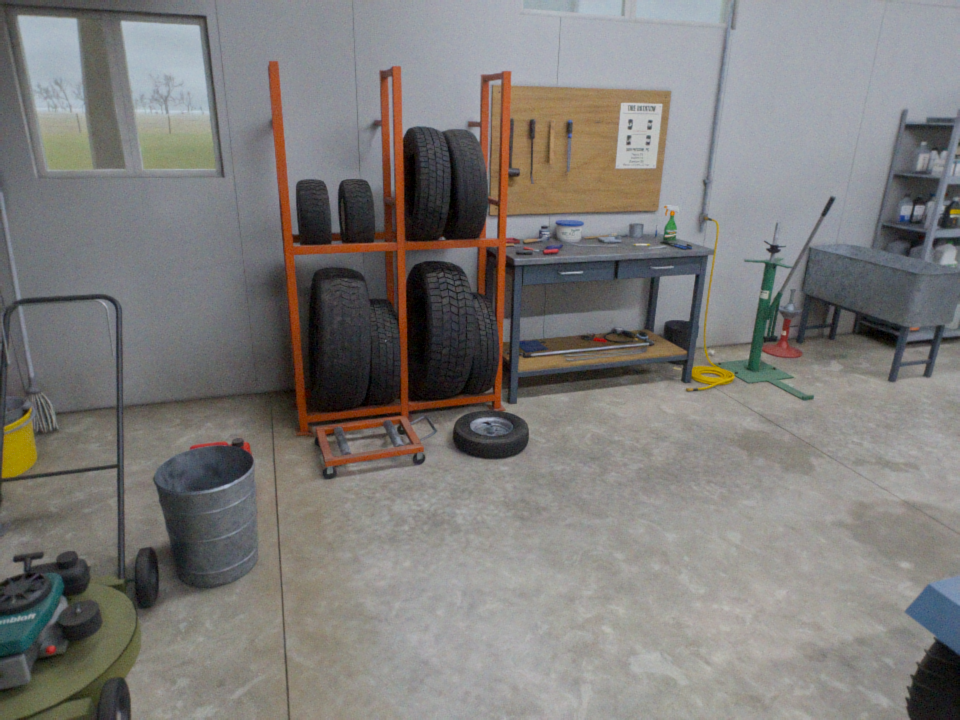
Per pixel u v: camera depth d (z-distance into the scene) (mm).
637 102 4151
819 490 3101
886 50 4619
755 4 4198
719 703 1957
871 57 4600
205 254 3679
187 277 3690
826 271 4818
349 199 3257
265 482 3077
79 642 1932
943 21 4685
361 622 2241
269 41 3428
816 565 2575
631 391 4186
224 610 2283
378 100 3690
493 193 4058
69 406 3725
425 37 3656
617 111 4130
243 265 3762
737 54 4276
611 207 4341
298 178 3697
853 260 4587
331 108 3628
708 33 4165
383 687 1989
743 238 4777
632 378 4396
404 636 2185
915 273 4156
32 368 3446
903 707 1955
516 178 4072
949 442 3595
